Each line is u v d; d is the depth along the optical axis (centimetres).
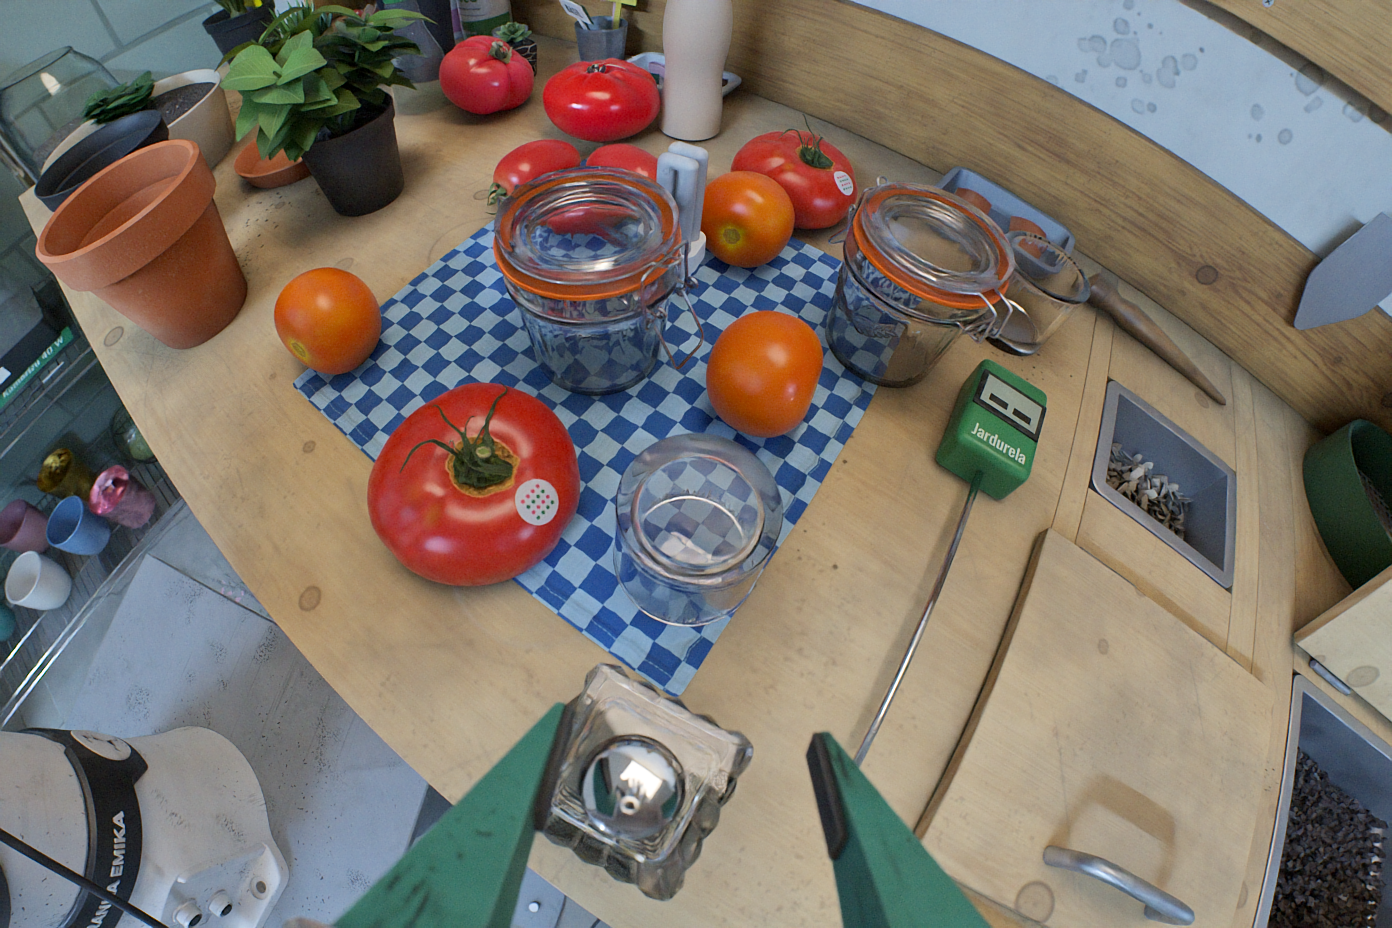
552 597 26.2
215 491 27.7
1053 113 36.2
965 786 21.2
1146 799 20.3
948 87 40.4
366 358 31.2
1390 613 20.0
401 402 31.2
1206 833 19.1
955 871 19.3
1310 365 33.3
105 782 18.5
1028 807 20.5
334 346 28.1
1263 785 21.2
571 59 56.2
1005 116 39.2
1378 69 17.5
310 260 37.5
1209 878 17.9
